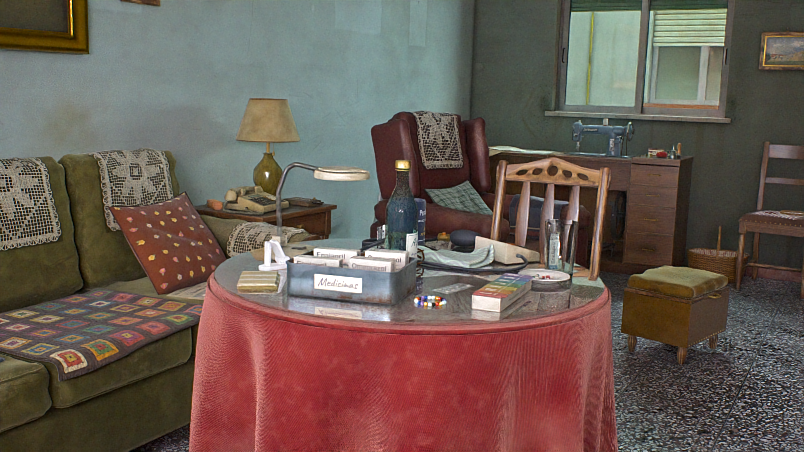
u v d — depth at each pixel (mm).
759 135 5523
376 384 1550
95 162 2979
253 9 4155
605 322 1793
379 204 4224
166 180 3254
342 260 1701
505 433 1612
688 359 3818
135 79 3540
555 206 4264
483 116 6459
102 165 2997
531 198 4406
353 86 5020
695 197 5768
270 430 1600
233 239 3274
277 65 4366
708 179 5712
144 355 2490
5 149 3041
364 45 5081
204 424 1776
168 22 3670
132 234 2986
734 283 5421
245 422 1731
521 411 1632
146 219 3047
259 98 4085
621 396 3323
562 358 1636
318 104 4723
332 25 4765
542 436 1656
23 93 3082
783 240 5529
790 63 5379
